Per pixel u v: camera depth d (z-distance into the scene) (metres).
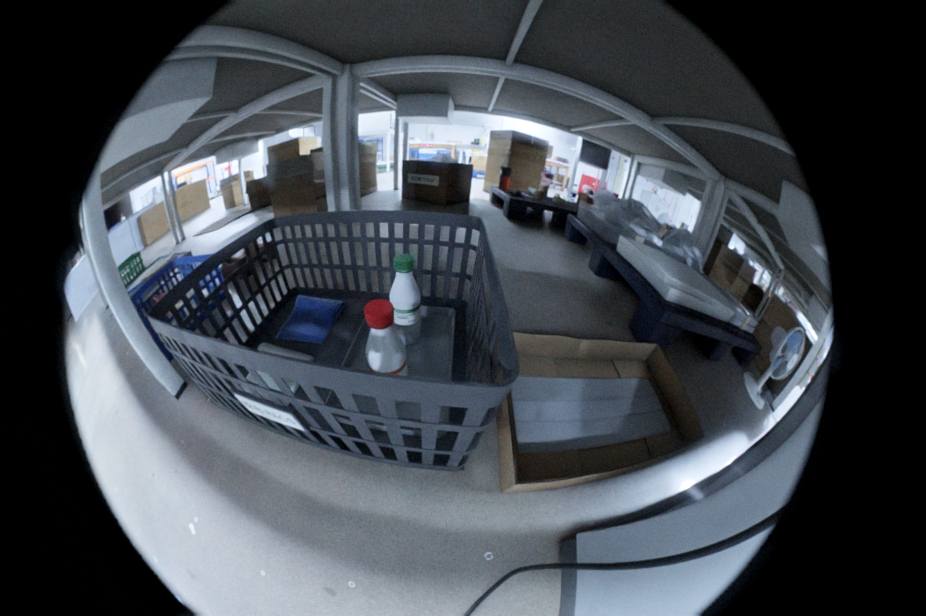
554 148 6.117
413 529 0.221
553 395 0.393
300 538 0.176
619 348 0.449
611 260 0.721
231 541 0.122
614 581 0.076
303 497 0.225
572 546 0.173
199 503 0.137
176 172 4.111
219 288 0.307
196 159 1.029
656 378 0.421
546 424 0.347
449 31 0.358
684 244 0.771
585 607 0.076
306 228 1.071
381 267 0.524
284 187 1.115
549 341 0.445
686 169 0.835
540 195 1.386
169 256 0.586
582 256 1.023
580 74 0.478
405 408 0.358
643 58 0.175
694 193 1.415
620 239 0.728
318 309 0.510
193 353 0.162
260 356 0.136
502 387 0.135
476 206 1.602
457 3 0.196
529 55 0.455
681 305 0.482
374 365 0.294
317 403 0.175
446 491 0.268
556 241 1.147
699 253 0.747
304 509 0.212
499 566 0.181
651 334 0.484
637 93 0.403
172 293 0.191
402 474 0.282
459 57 0.560
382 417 0.175
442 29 0.345
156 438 0.164
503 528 0.225
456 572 0.175
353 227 1.064
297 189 1.143
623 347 0.446
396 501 0.249
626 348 0.448
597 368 0.455
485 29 0.327
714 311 0.446
